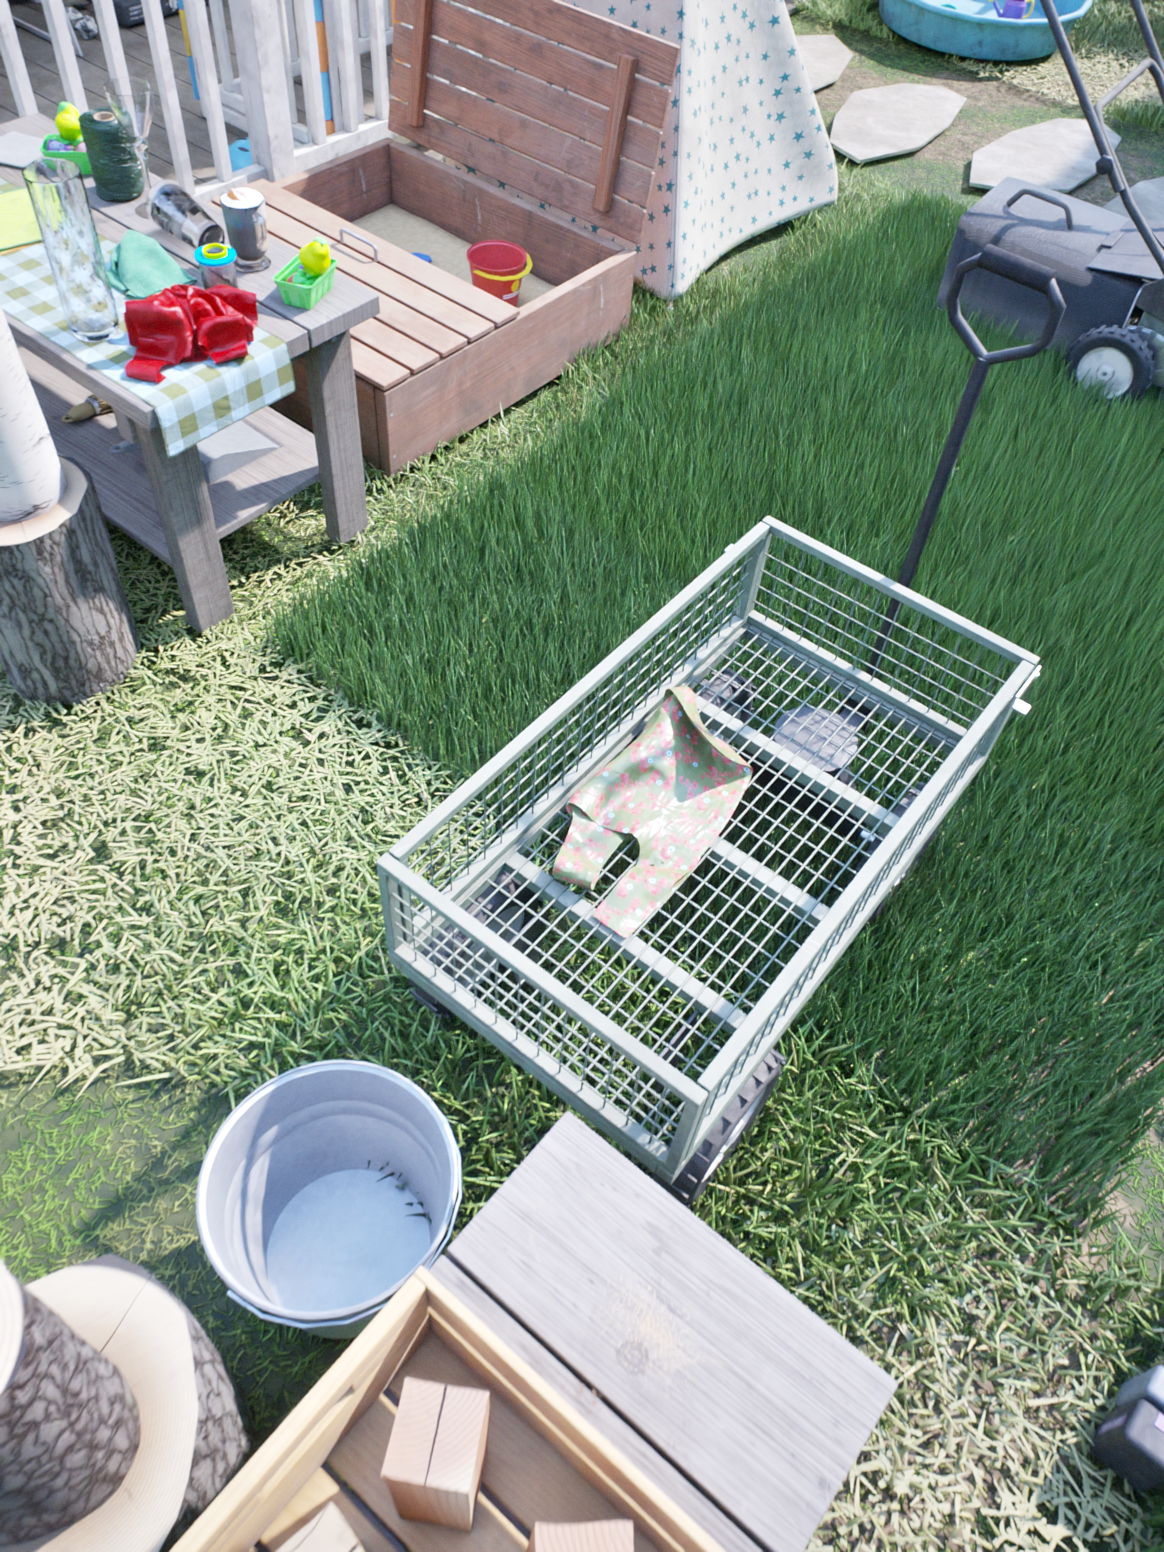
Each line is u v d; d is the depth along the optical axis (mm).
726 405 2873
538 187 3052
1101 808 2195
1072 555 2604
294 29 3889
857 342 3093
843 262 3229
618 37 2728
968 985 1822
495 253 3027
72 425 2444
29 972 1827
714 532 2567
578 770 1750
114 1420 1022
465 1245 1174
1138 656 2470
